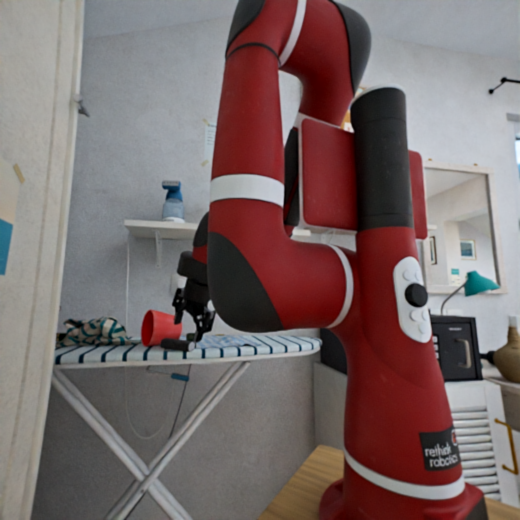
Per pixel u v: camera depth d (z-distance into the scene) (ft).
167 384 3.794
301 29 1.377
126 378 3.699
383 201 1.305
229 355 2.639
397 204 1.294
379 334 1.233
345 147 1.442
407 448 1.076
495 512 1.388
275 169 1.265
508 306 5.190
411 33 5.371
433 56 5.612
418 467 1.059
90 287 3.752
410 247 1.273
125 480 3.550
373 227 1.313
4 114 1.614
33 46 1.889
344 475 1.279
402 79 5.379
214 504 3.726
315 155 1.360
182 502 3.651
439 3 4.889
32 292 1.915
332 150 1.404
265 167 1.232
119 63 4.247
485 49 5.764
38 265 1.954
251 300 1.182
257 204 1.211
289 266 1.234
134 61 4.301
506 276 5.275
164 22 4.416
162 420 3.723
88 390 3.590
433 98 5.479
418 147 5.249
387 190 1.307
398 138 1.345
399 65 5.406
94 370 3.633
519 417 3.151
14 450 1.798
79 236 3.808
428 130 5.352
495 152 5.627
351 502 1.193
